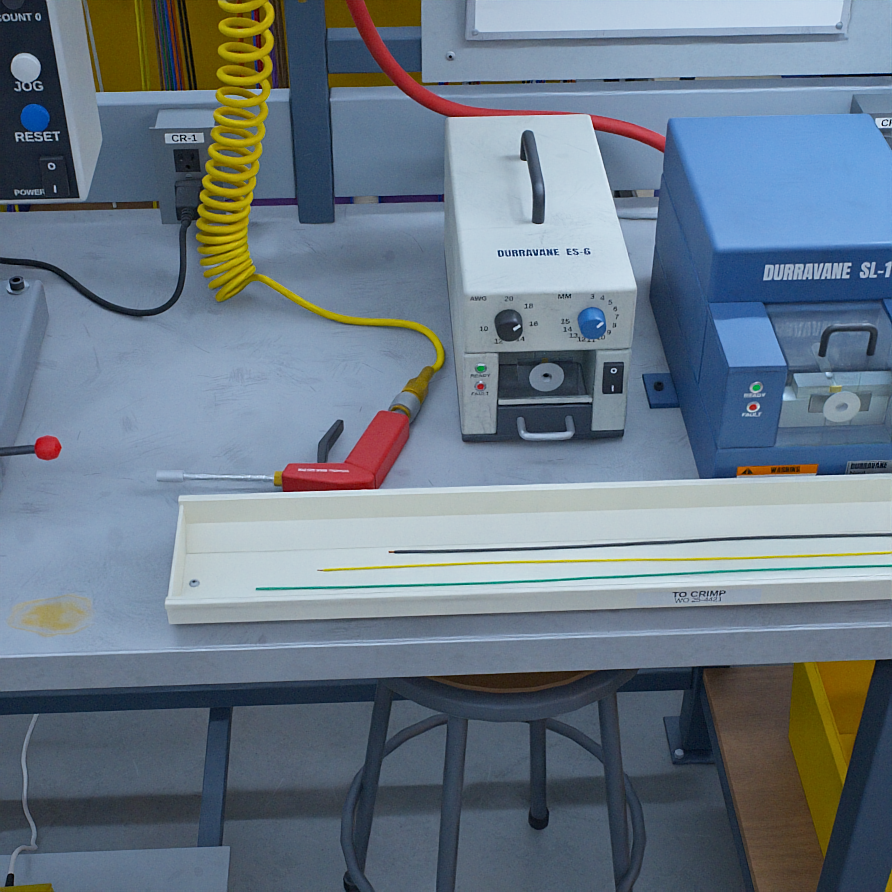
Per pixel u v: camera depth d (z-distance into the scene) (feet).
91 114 3.864
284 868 7.003
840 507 4.301
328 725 7.672
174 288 5.284
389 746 6.539
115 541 4.267
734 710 6.939
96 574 4.162
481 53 5.229
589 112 5.417
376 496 4.201
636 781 7.399
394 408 4.642
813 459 4.267
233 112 4.918
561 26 5.146
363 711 7.744
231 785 7.375
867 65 5.329
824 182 4.472
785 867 6.275
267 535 4.229
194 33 9.853
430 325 5.109
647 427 4.677
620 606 3.976
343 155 5.474
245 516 4.223
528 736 7.618
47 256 5.446
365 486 4.357
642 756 7.520
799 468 4.284
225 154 5.448
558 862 7.031
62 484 4.460
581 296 4.278
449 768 5.364
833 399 4.134
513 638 3.979
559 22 5.137
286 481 4.375
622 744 7.579
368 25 4.647
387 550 4.221
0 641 3.964
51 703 7.121
